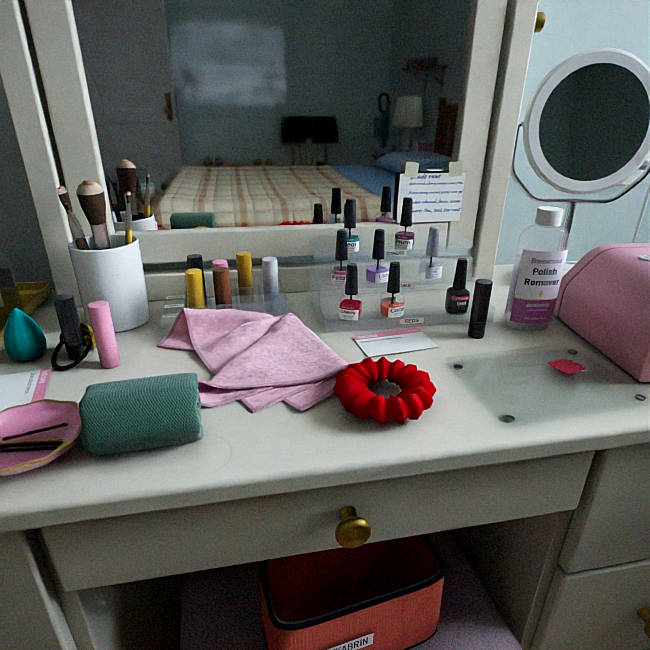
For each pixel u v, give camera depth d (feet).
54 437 1.286
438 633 1.833
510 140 2.193
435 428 1.365
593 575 1.749
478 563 2.297
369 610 1.577
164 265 2.445
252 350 1.662
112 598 1.680
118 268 1.802
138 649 1.966
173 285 2.190
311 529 1.358
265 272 2.002
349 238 2.084
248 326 1.810
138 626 1.993
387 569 2.002
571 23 2.330
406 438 1.323
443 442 1.309
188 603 1.957
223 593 1.976
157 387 1.219
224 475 1.185
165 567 1.310
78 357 1.698
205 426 1.363
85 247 1.770
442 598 1.964
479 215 2.360
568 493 1.516
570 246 2.876
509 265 2.759
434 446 1.293
